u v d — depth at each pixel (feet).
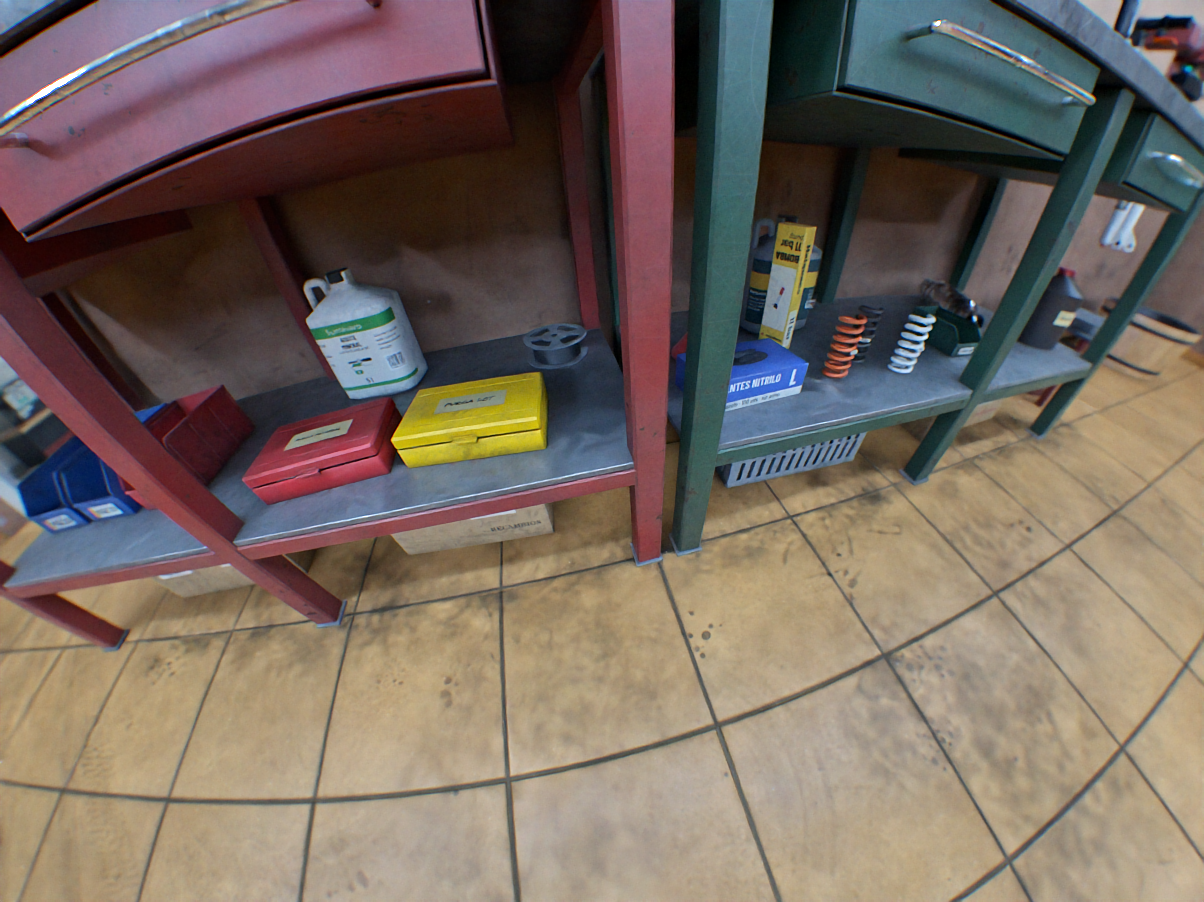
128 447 0.948
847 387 2.102
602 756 1.509
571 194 2.256
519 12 0.965
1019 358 2.404
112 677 1.549
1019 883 0.845
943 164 2.385
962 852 0.996
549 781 1.425
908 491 2.629
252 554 1.453
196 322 2.169
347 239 2.216
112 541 1.372
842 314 3.095
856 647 1.791
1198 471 2.357
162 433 1.724
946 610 1.865
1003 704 1.409
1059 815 0.977
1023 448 2.903
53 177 0.419
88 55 0.324
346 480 1.647
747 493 2.750
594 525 2.602
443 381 2.445
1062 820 0.956
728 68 0.738
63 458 1.541
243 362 2.507
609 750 1.525
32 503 1.296
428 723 1.612
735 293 1.201
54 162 0.404
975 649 1.657
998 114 0.867
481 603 2.149
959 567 2.069
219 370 2.470
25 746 1.052
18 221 0.423
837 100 0.875
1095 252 3.908
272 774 1.332
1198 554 1.711
